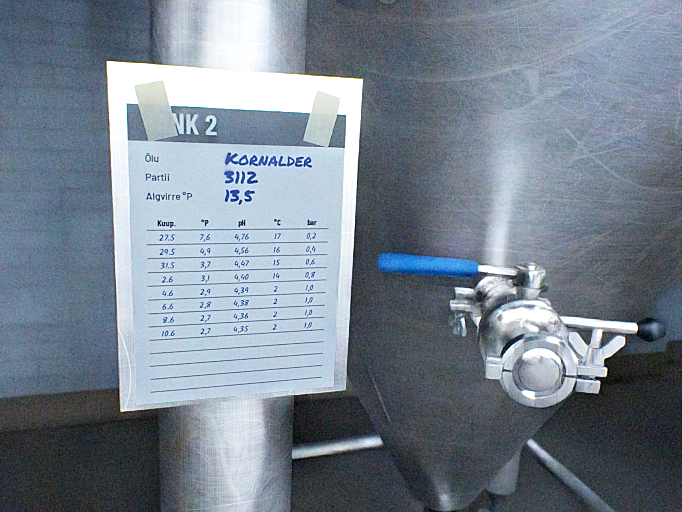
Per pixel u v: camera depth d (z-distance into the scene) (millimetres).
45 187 2259
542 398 493
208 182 403
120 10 2198
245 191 412
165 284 410
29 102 2178
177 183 397
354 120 425
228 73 392
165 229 402
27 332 2359
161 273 408
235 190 410
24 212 2257
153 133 385
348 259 449
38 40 2141
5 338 2339
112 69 370
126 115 379
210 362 433
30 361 2388
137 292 406
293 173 419
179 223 404
